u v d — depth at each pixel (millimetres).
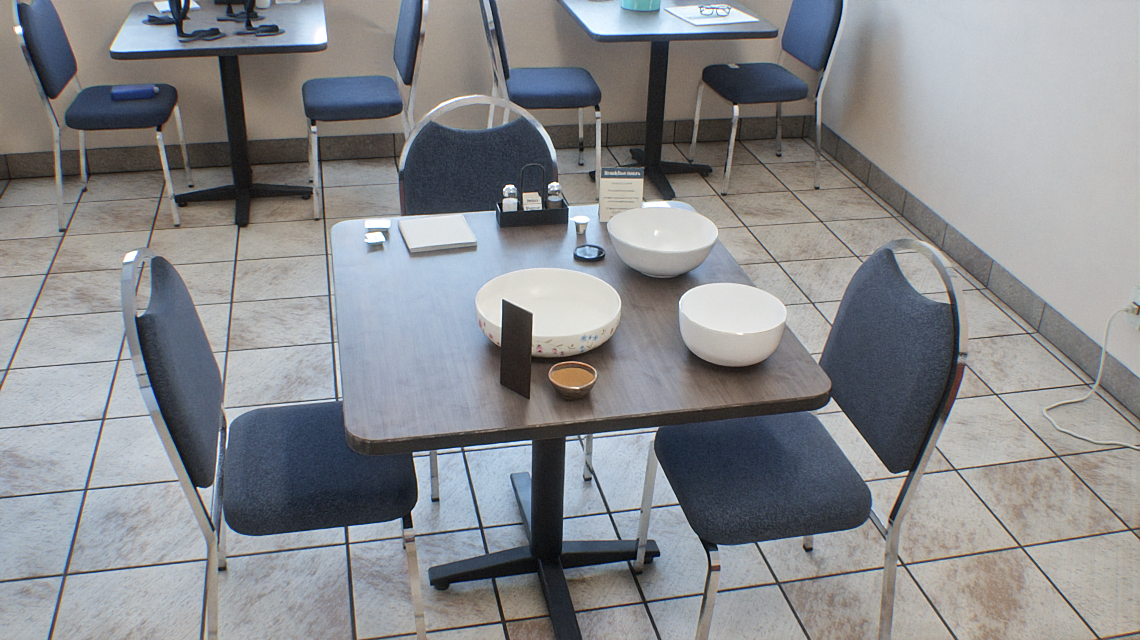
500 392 1939
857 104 4919
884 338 2181
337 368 3407
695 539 2752
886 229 4479
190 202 4501
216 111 4738
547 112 5080
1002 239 3924
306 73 4746
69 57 4205
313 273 3970
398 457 2233
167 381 1898
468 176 2884
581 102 4437
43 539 2663
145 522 2736
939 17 4198
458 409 1888
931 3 4244
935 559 2712
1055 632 2494
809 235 4400
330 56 4734
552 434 1870
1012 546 2759
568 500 2874
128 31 4000
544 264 2391
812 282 4032
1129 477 3029
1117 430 3236
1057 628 2505
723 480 2195
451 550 2688
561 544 2573
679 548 2720
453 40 4820
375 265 2362
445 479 2936
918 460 2089
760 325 2110
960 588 2618
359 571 2610
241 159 4393
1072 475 3032
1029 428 3235
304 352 3485
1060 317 3622
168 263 2102
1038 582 2642
